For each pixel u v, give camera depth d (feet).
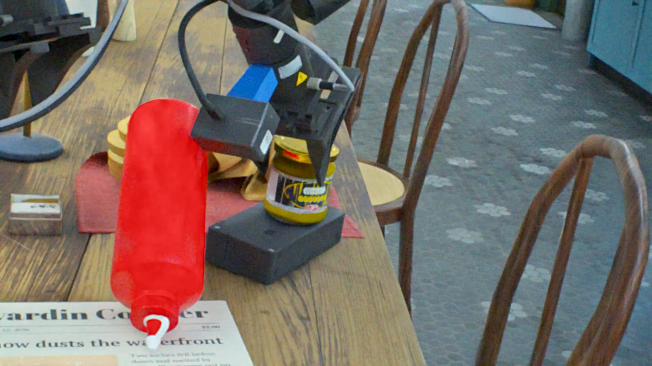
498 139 15.008
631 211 3.462
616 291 3.368
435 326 8.871
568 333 9.028
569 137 15.626
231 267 3.390
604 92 19.177
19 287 3.111
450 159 13.739
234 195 4.118
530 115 16.675
